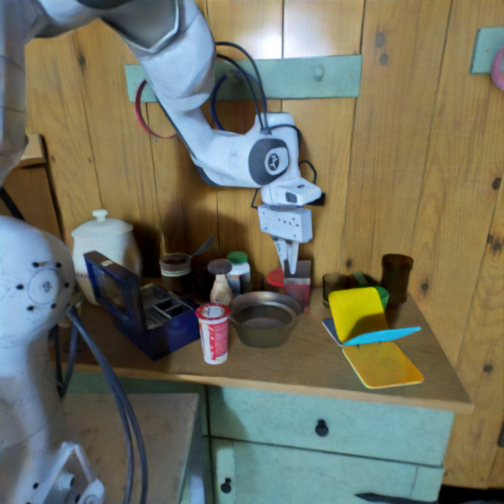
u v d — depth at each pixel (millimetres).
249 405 717
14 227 299
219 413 739
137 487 482
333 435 709
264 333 730
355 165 931
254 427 737
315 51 854
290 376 688
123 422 352
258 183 659
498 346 1049
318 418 700
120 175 1050
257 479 797
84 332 359
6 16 316
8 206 486
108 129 1006
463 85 830
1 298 277
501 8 768
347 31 829
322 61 842
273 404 706
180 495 497
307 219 758
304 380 677
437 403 627
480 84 824
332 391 655
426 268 1000
